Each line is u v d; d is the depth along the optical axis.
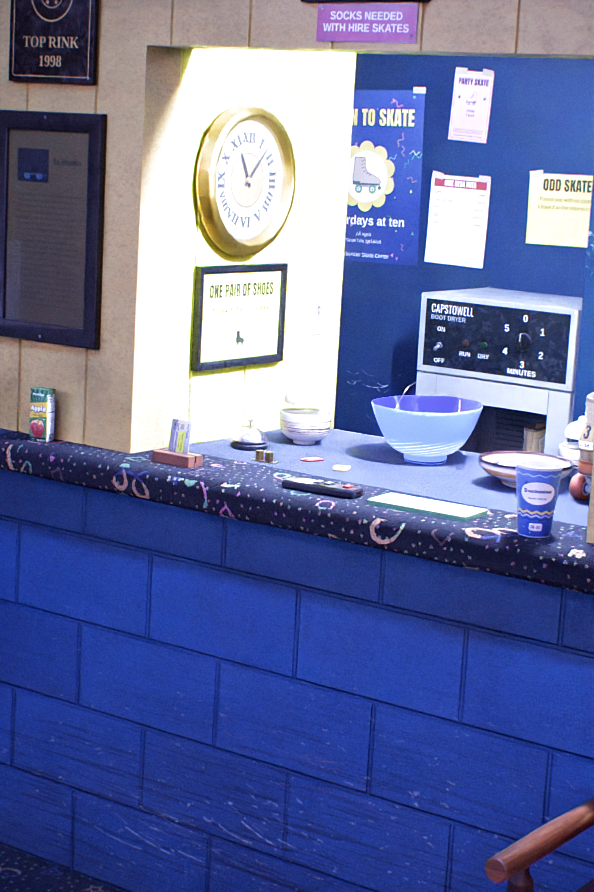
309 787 3.763
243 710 3.846
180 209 3.892
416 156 5.737
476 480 3.788
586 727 3.361
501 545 3.247
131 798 4.068
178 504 3.691
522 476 3.251
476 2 3.262
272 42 3.537
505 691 3.456
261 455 3.865
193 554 3.880
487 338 5.199
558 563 3.178
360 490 3.534
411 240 5.782
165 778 4.000
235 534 3.806
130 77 3.759
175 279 3.913
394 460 3.969
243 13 3.570
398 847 3.645
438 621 3.529
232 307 4.079
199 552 3.870
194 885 3.984
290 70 4.143
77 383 3.944
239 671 3.840
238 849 3.897
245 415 4.197
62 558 4.112
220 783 3.907
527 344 5.114
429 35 3.327
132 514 3.971
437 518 3.383
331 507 3.464
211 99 3.924
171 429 3.797
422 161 5.728
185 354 3.980
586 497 3.632
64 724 4.167
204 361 4.024
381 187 5.828
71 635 4.123
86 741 4.132
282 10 3.514
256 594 3.790
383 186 5.823
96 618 4.070
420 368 5.345
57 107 3.889
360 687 3.657
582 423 3.805
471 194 5.635
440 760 3.562
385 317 5.875
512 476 3.663
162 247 3.862
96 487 3.819
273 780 3.818
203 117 3.912
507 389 5.179
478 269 5.651
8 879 4.142
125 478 3.759
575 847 3.403
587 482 3.596
